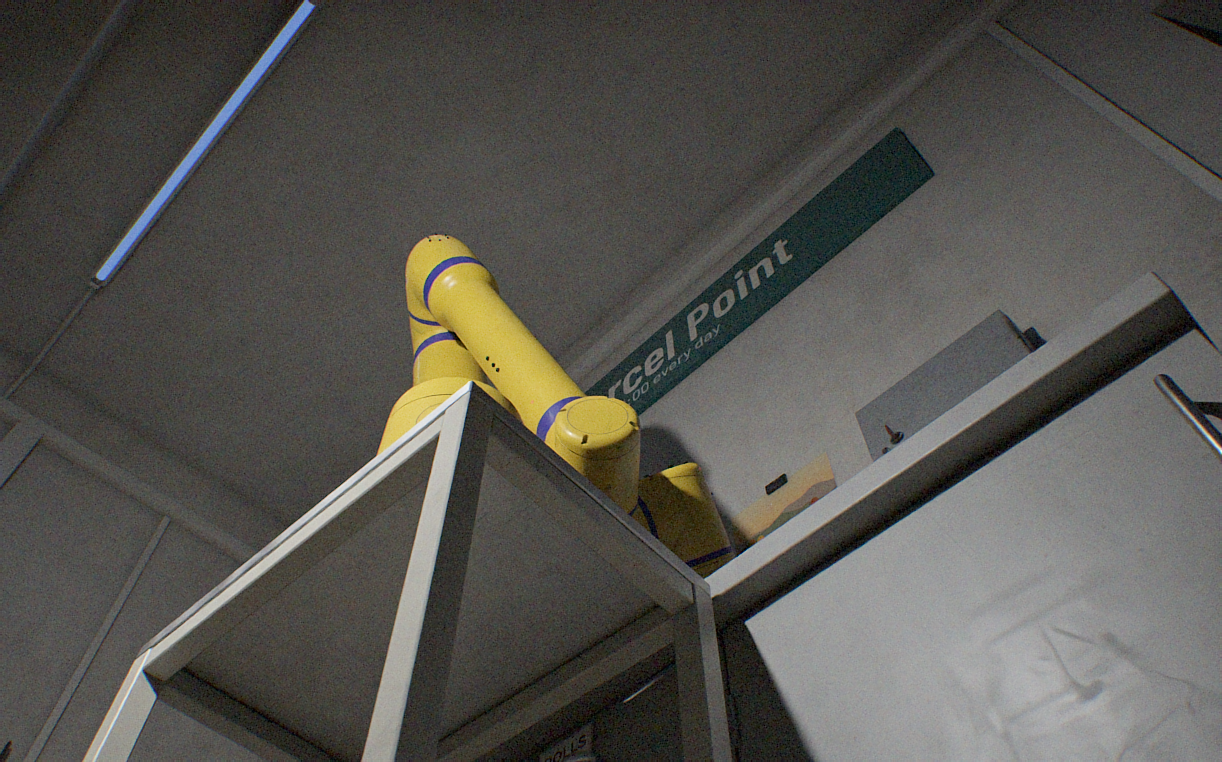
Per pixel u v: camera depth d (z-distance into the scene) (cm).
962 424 74.4
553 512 74.3
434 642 52.0
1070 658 59.4
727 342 239.3
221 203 293.7
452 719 92.4
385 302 313.1
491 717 90.3
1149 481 62.8
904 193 217.2
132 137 282.0
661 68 270.9
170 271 306.7
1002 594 66.0
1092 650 58.6
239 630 85.4
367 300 312.6
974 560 69.5
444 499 60.7
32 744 252.5
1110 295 153.0
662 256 303.8
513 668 88.3
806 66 270.6
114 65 270.3
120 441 334.4
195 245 301.6
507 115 278.4
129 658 287.7
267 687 89.7
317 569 81.2
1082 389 71.8
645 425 245.9
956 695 63.8
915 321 187.2
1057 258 167.6
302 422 340.2
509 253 303.2
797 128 280.6
